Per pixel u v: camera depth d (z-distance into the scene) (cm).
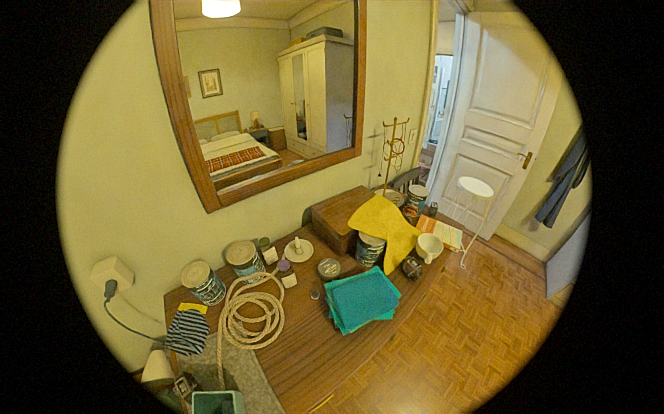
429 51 75.6
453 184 173.7
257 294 44.1
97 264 25.2
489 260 133.1
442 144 172.5
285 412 20.7
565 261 80.9
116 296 30.7
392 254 53.8
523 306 86.4
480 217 155.9
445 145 171.0
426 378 67.7
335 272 48.1
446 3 163.4
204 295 37.3
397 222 62.5
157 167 31.3
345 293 39.3
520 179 111.6
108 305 29.0
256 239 59.4
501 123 112.4
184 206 39.0
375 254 49.1
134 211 30.4
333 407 60.5
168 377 27.2
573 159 72.1
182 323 33.6
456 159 162.5
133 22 15.8
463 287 116.5
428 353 80.7
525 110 91.3
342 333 34.6
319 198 71.1
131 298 34.3
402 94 76.9
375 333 35.4
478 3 88.1
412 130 96.5
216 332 33.9
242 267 42.3
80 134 17.3
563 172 82.2
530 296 90.7
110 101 19.6
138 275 34.8
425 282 45.8
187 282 35.4
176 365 24.7
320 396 23.8
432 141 450.8
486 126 124.9
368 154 79.4
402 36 59.7
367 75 58.5
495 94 107.5
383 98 69.5
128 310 34.1
